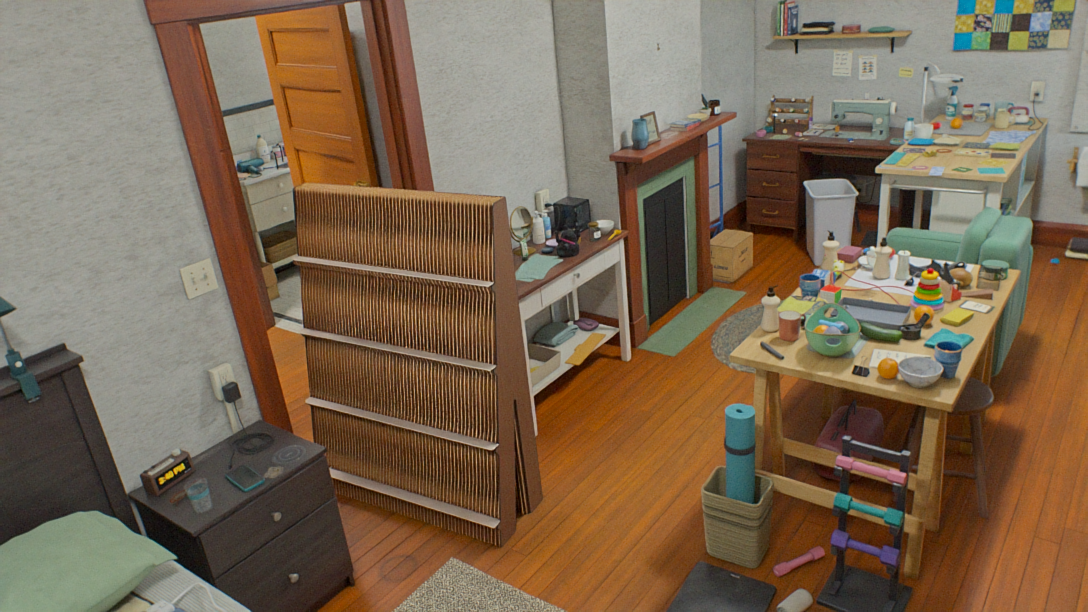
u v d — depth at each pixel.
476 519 3.201
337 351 3.465
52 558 2.149
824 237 5.435
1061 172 5.264
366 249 3.233
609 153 4.268
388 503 3.487
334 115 3.848
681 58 4.651
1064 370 4.006
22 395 2.349
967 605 2.719
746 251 5.490
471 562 3.148
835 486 3.357
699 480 3.482
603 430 3.913
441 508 3.287
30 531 2.305
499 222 2.920
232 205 2.863
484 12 3.752
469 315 3.030
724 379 4.247
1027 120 5.067
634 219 4.434
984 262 3.344
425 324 3.155
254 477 2.709
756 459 3.123
